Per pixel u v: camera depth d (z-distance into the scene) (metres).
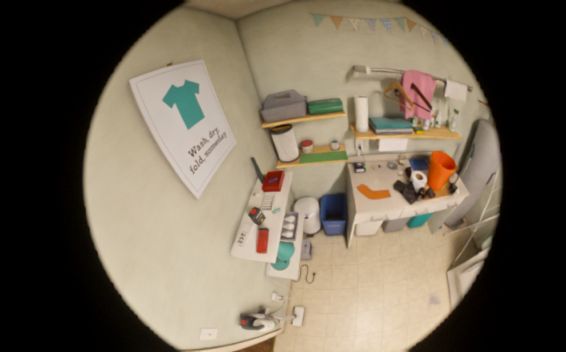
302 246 1.588
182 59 0.362
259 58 0.888
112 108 0.155
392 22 0.478
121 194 0.211
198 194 0.506
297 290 1.394
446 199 0.811
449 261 0.946
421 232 1.429
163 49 0.254
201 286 0.420
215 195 0.627
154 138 0.317
